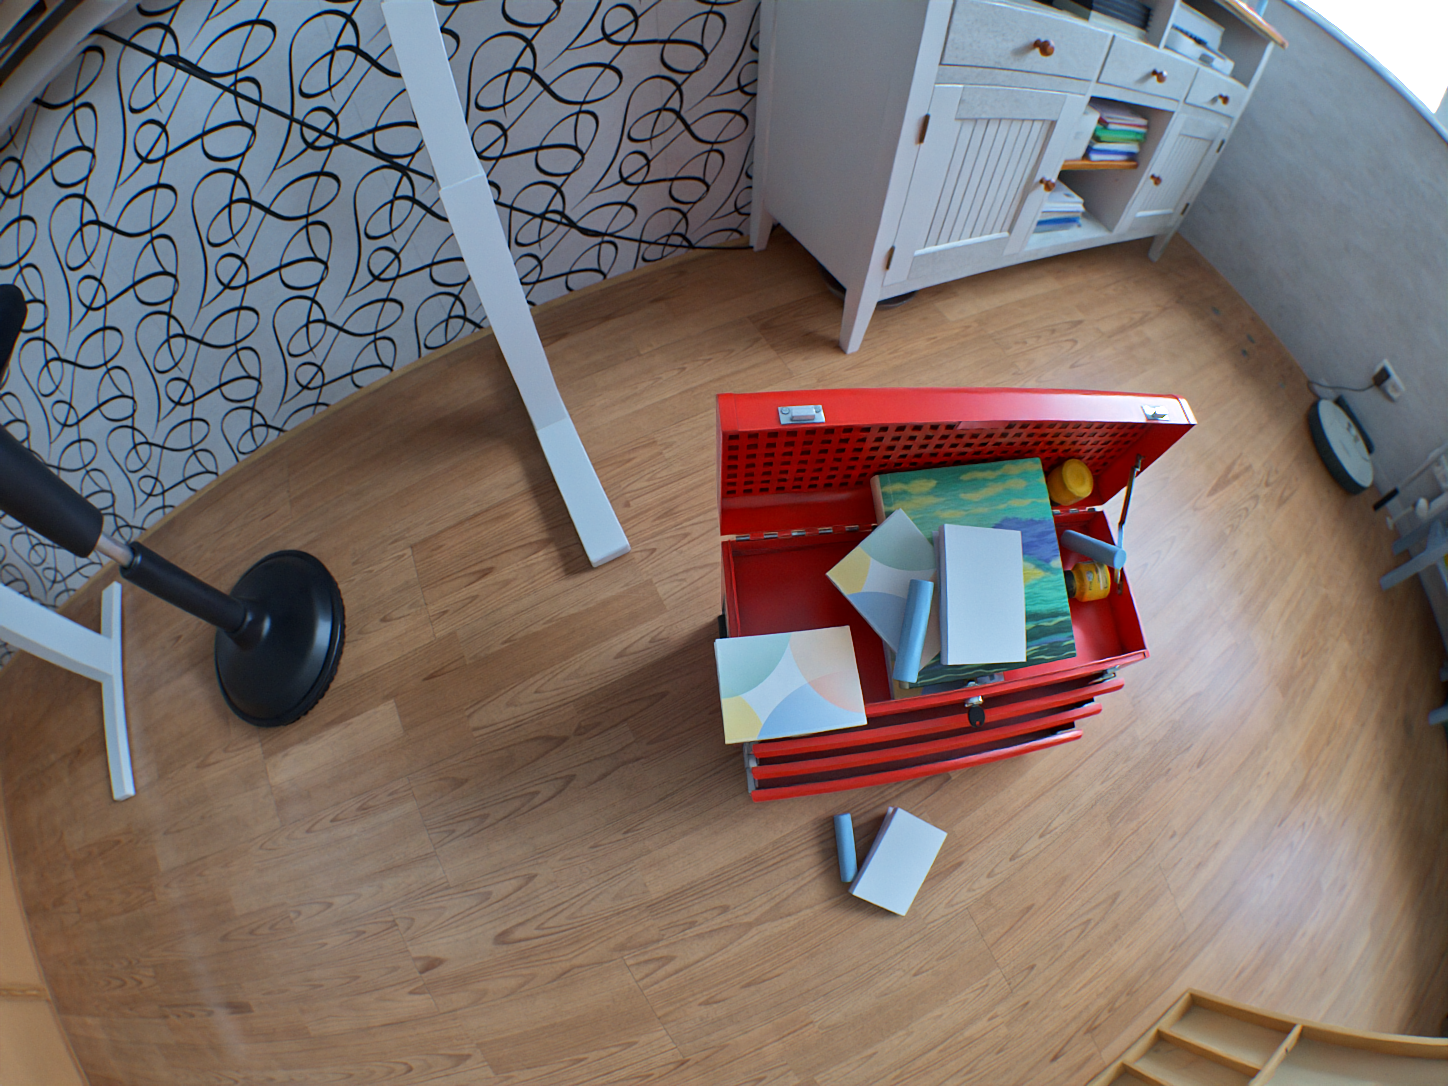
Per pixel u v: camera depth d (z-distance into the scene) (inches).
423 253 35.61
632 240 41.14
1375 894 21.43
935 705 22.94
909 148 26.91
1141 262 53.26
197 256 23.80
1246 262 49.85
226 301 28.05
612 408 41.32
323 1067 20.61
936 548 22.16
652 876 28.58
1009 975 25.33
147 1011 18.18
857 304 38.90
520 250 40.16
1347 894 22.59
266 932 24.58
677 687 33.13
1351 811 26.08
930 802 30.23
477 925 26.79
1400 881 20.86
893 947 26.66
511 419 41.00
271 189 24.07
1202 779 29.53
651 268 47.75
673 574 36.04
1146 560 36.63
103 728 28.81
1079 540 25.12
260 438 39.53
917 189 30.31
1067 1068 21.70
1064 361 44.63
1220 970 22.87
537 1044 23.73
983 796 30.25
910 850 28.26
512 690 32.83
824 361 43.39
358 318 36.86
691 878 28.58
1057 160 31.79
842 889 28.26
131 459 30.81
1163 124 31.32
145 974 19.99
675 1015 25.03
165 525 37.32
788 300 46.29
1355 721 29.65
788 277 47.60
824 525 25.17
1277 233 42.58
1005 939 26.39
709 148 39.49
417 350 42.90
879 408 17.93
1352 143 23.63
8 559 24.03
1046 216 40.27
